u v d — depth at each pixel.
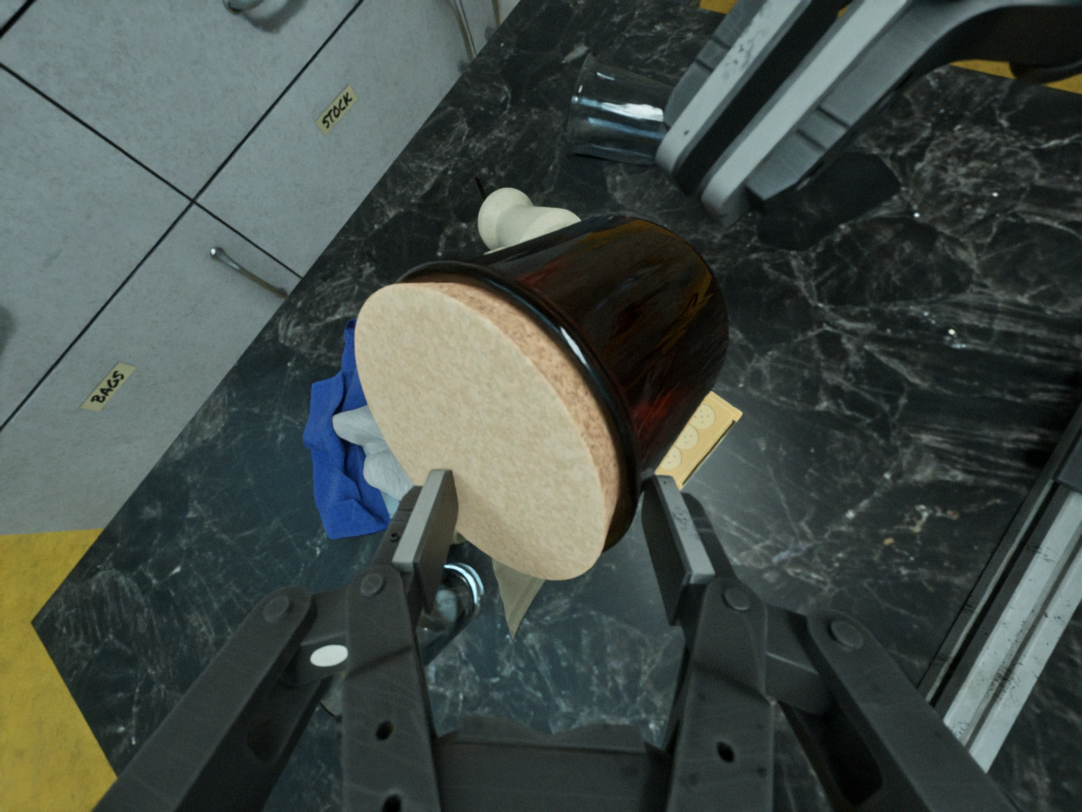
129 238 0.528
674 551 0.096
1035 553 0.265
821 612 0.078
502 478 0.105
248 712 0.066
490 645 0.350
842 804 0.068
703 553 0.092
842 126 0.068
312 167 0.664
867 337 0.345
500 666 0.344
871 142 0.388
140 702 0.409
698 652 0.072
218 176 0.569
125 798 0.056
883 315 0.347
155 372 0.644
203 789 0.059
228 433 0.469
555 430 0.080
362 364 0.127
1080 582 0.256
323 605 0.086
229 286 0.662
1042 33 0.058
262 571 0.416
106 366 0.586
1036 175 0.348
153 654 0.419
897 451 0.320
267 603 0.082
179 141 0.515
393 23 0.643
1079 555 0.259
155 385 0.655
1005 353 0.321
